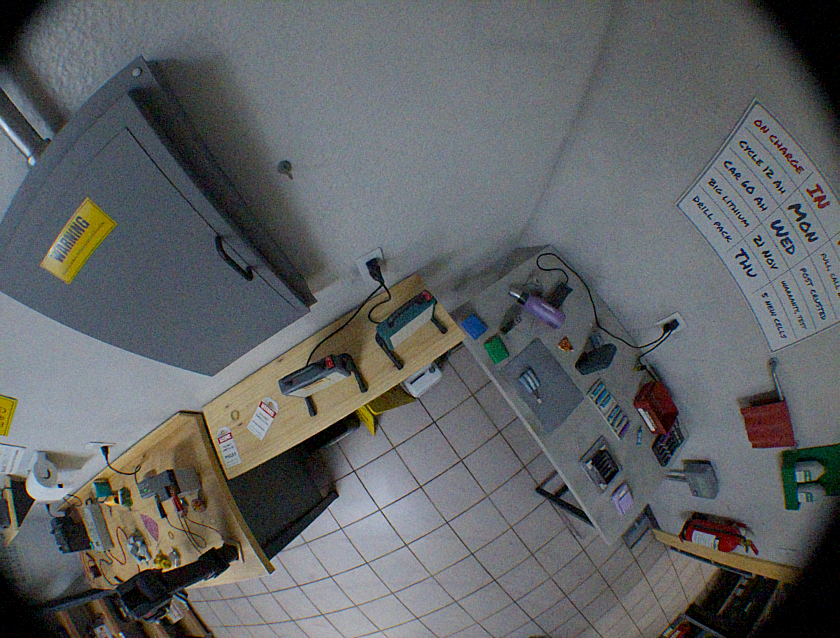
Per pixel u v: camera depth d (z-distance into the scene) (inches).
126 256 6.53
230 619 29.23
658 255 21.74
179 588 7.98
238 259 11.10
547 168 28.62
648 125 14.06
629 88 12.98
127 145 3.91
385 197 18.91
